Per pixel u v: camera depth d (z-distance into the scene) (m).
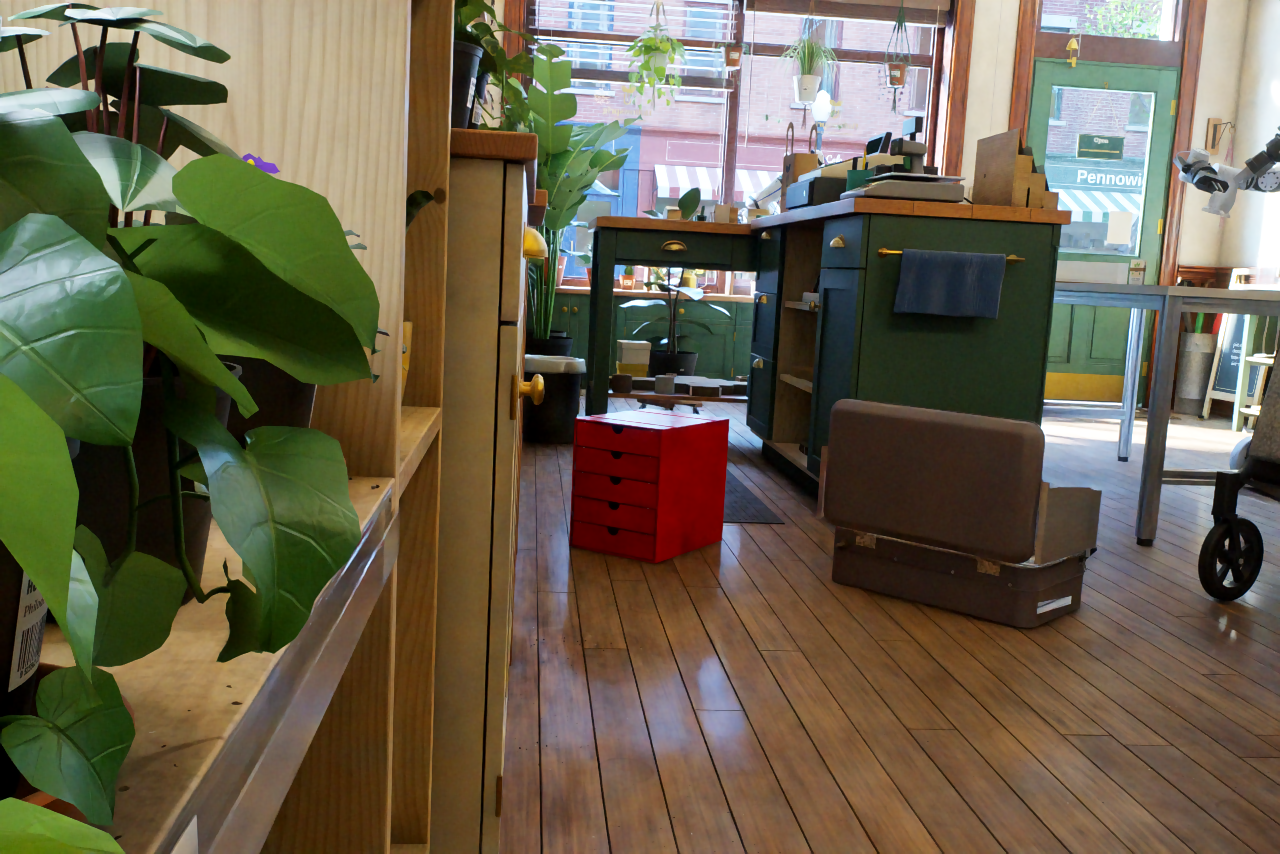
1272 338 6.469
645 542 2.852
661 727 1.823
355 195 0.708
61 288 0.198
